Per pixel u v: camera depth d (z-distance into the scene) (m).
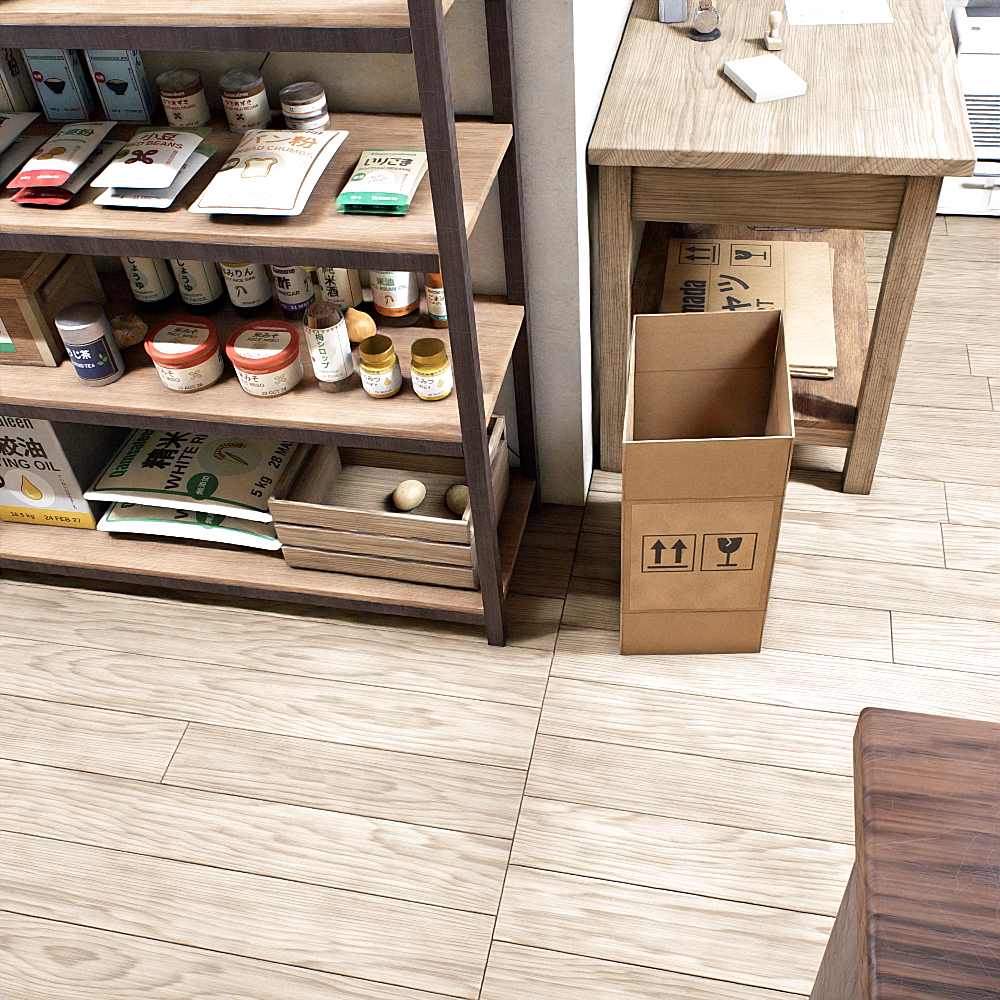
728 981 1.680
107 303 2.160
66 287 2.024
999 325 2.814
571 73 1.755
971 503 2.367
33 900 1.859
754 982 1.674
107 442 2.346
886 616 2.163
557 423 2.289
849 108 1.968
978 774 0.380
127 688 2.171
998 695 2.012
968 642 2.103
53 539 2.336
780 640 2.139
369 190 1.611
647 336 2.028
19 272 1.878
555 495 2.441
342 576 2.197
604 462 2.502
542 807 1.915
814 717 2.007
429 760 2.001
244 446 2.277
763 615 2.040
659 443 1.746
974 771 0.381
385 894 1.820
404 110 1.863
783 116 1.964
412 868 1.850
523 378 2.173
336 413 1.858
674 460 1.771
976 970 0.333
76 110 1.908
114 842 1.927
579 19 1.748
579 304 2.066
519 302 2.046
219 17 1.372
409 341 1.993
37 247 1.697
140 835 1.933
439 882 1.829
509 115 1.788
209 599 2.327
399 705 2.094
